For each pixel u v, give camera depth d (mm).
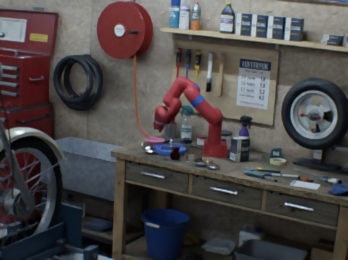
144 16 4401
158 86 4522
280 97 4100
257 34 3967
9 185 4633
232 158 3935
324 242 3973
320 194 3389
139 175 3968
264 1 4055
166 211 4266
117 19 4384
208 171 3696
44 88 4846
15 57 4609
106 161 4334
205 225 4504
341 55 3867
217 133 3997
